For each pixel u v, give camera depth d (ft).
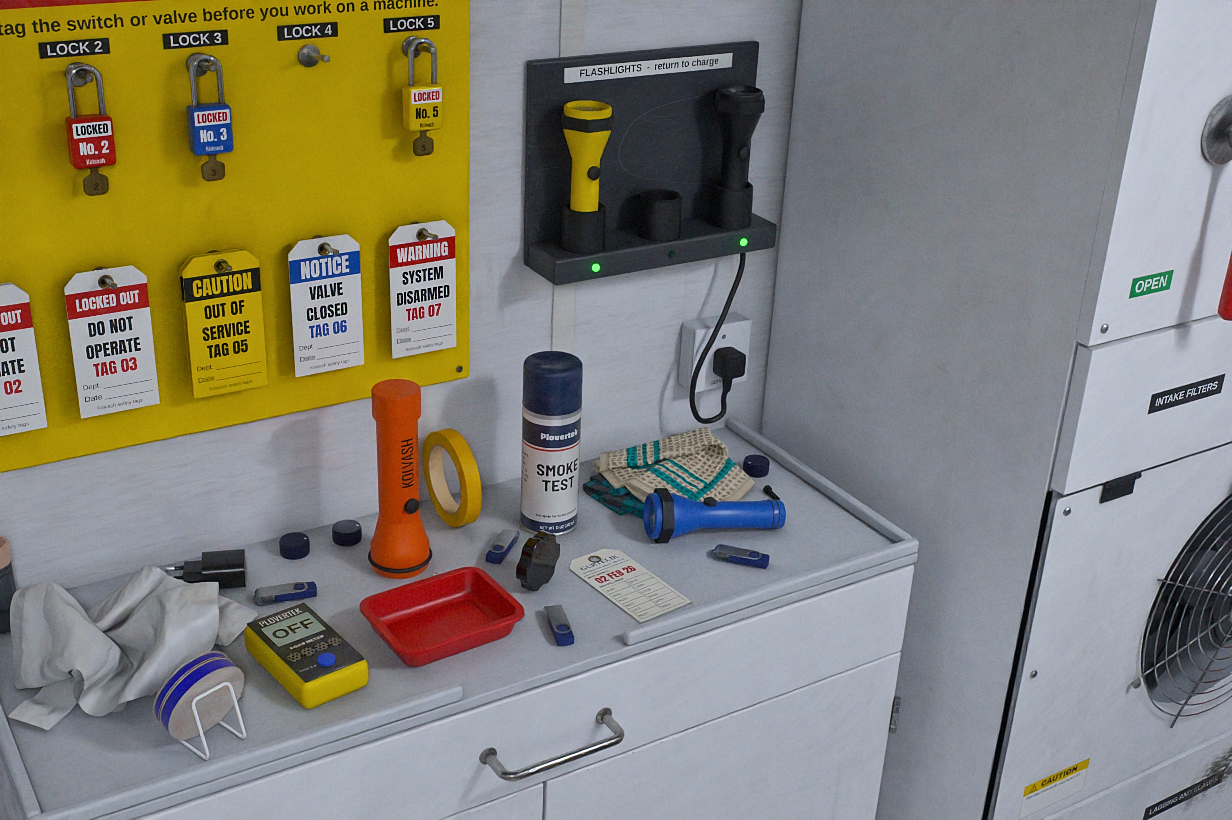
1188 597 5.874
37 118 4.214
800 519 5.543
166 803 4.008
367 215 4.900
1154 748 5.990
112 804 3.915
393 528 4.979
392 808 4.465
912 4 5.044
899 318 5.422
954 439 5.295
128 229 4.485
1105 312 4.651
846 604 5.253
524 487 5.309
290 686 4.384
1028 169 4.743
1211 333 4.994
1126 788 5.969
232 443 5.012
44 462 4.637
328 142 4.722
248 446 5.050
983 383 5.112
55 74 4.193
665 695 4.927
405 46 4.722
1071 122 4.554
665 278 5.741
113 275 4.455
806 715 5.386
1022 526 5.085
